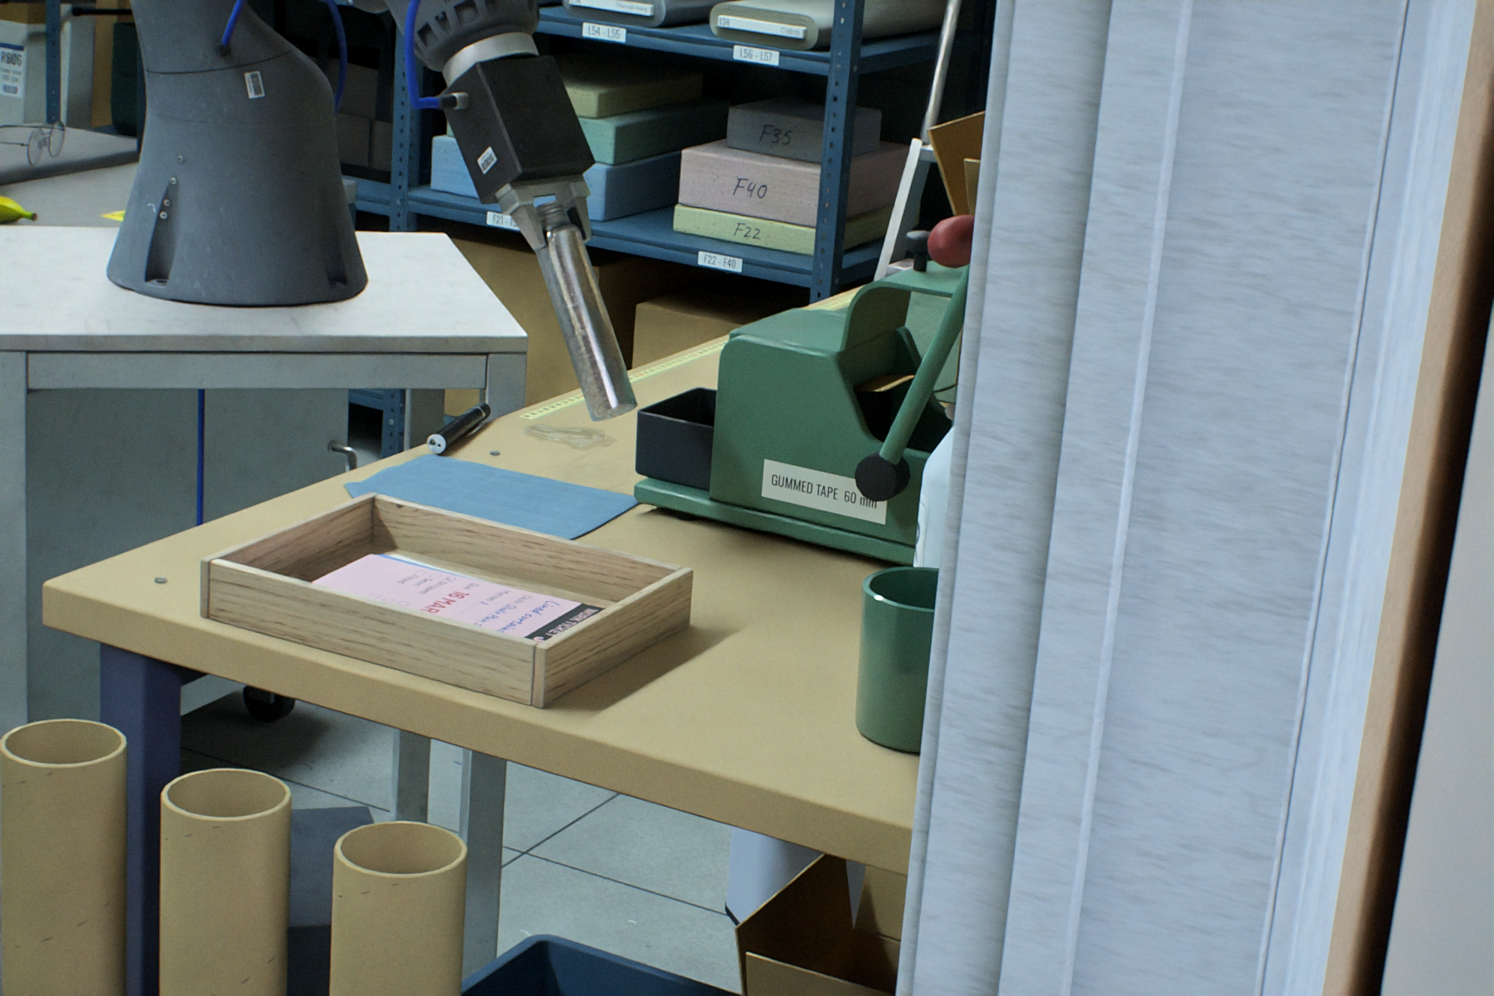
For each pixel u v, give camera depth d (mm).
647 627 1707
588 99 4740
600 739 1567
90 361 2267
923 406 1838
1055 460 1056
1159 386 1028
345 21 5588
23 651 2328
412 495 1986
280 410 3627
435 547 1834
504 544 1807
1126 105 995
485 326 2391
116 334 2265
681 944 3307
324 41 5135
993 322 1055
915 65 5007
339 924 1509
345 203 2476
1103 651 1053
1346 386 995
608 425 2216
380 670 1642
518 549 1803
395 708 1631
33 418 3188
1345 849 1167
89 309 2335
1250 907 1062
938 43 4697
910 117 5037
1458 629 1161
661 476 1990
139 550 1821
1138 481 1042
